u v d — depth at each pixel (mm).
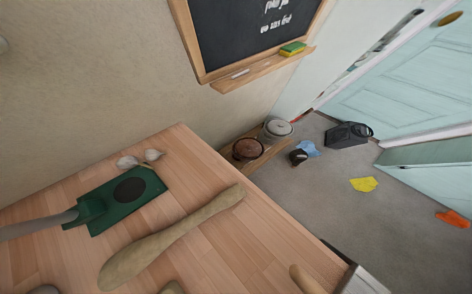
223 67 289
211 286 196
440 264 795
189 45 200
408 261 804
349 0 334
